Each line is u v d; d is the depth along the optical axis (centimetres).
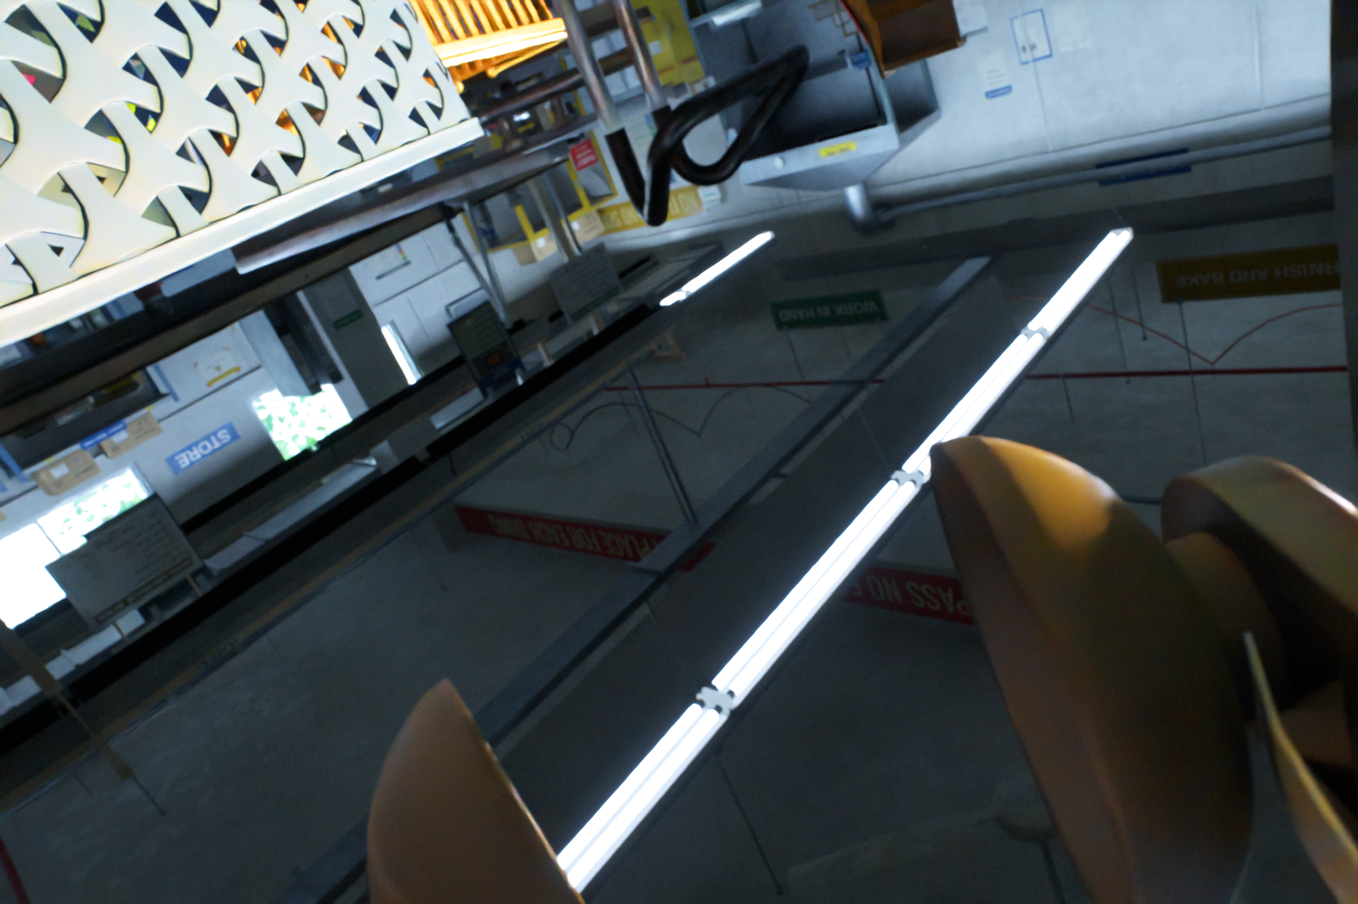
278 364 298.2
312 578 265.5
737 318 901.4
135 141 21.1
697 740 265.2
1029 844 282.9
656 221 111.5
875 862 229.9
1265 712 5.7
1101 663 5.1
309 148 25.9
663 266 969.2
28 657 256.0
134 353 253.5
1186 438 442.0
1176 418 460.4
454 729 5.7
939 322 693.3
